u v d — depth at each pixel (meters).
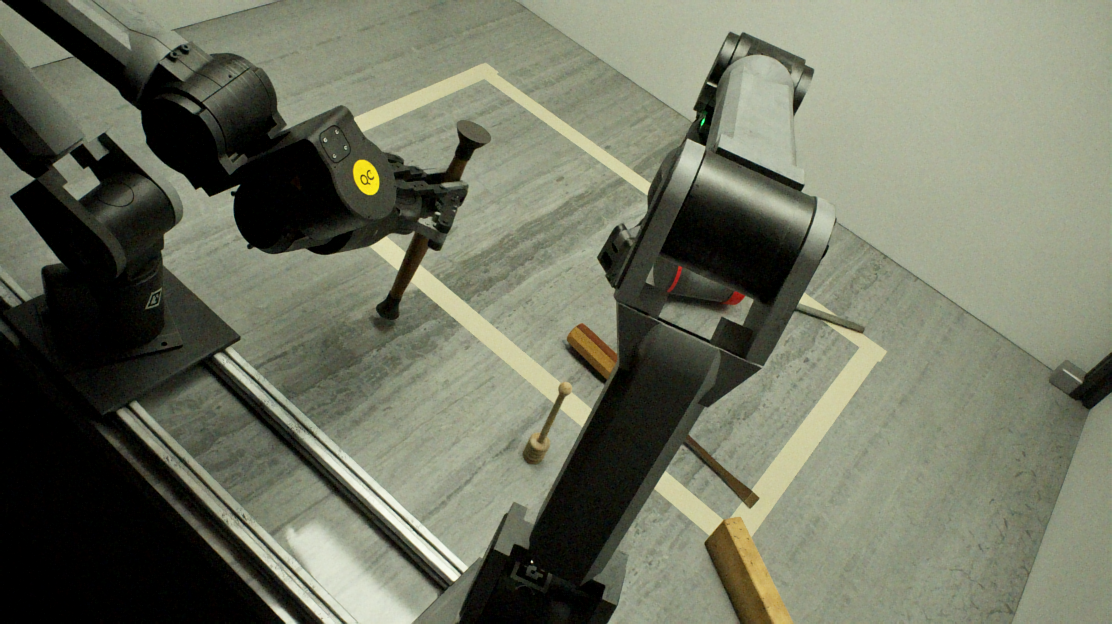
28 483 1.382
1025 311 1.165
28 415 1.699
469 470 0.814
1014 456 1.043
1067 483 1.021
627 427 0.456
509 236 1.045
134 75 0.555
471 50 1.293
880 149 1.182
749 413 0.965
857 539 0.892
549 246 1.054
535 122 1.217
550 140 1.199
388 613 0.704
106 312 0.723
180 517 0.712
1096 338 1.126
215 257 0.896
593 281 1.035
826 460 0.952
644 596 0.780
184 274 0.870
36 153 0.639
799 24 1.170
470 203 1.065
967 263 1.182
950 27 1.062
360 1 1.294
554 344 0.950
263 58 1.137
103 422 0.742
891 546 0.898
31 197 0.641
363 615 0.697
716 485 0.886
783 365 1.033
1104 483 0.922
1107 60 0.982
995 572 0.915
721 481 0.891
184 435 0.756
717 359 0.431
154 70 0.558
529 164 1.150
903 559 0.892
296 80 1.126
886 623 0.834
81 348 0.744
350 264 0.942
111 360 0.747
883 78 1.137
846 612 0.830
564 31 1.399
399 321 0.909
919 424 1.033
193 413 0.772
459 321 0.933
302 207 0.575
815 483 0.925
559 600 0.556
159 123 0.561
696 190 0.425
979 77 1.068
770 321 0.432
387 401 0.839
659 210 0.426
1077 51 0.995
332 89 1.136
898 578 0.874
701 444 0.916
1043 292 1.139
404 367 0.872
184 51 0.567
